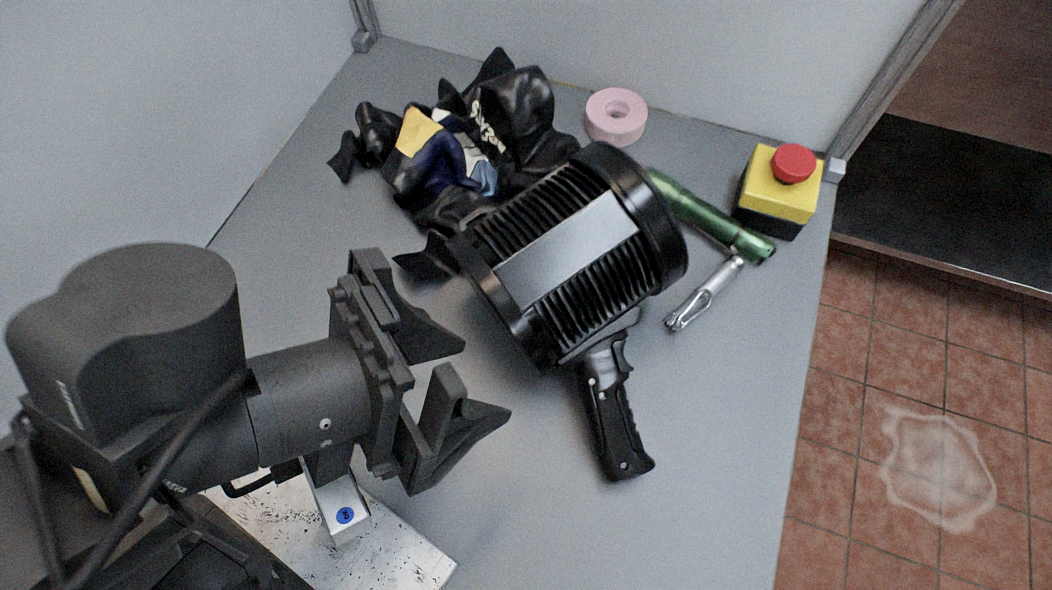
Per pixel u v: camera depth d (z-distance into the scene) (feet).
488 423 1.203
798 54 1.795
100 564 0.616
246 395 0.894
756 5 1.710
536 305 1.340
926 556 4.238
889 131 5.275
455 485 1.543
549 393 1.663
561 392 1.664
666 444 1.599
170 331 0.656
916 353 4.977
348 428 0.962
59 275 1.433
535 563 1.458
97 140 1.417
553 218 1.405
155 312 0.669
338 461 1.129
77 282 0.676
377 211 1.950
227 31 1.687
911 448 4.601
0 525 0.644
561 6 1.946
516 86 1.924
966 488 4.463
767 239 1.813
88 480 0.739
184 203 1.737
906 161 5.114
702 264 1.867
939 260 4.644
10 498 0.674
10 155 1.243
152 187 1.611
